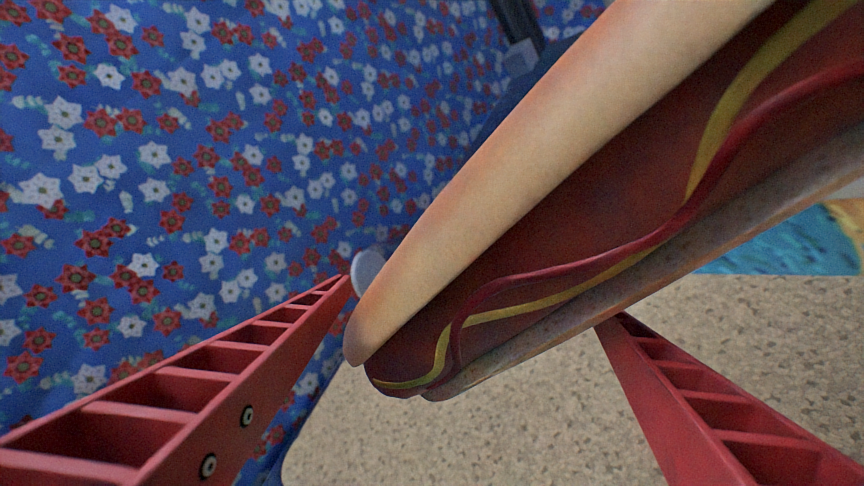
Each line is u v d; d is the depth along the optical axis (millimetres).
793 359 214
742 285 253
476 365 114
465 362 109
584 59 60
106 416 58
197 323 337
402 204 504
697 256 72
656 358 90
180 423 57
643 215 67
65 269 280
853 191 248
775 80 52
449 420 303
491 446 272
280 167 392
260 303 375
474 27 620
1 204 259
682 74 52
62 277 279
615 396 250
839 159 59
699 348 242
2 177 260
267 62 386
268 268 381
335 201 435
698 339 246
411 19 524
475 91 617
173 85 330
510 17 662
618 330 95
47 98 276
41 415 269
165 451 51
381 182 481
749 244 272
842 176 58
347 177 447
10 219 262
